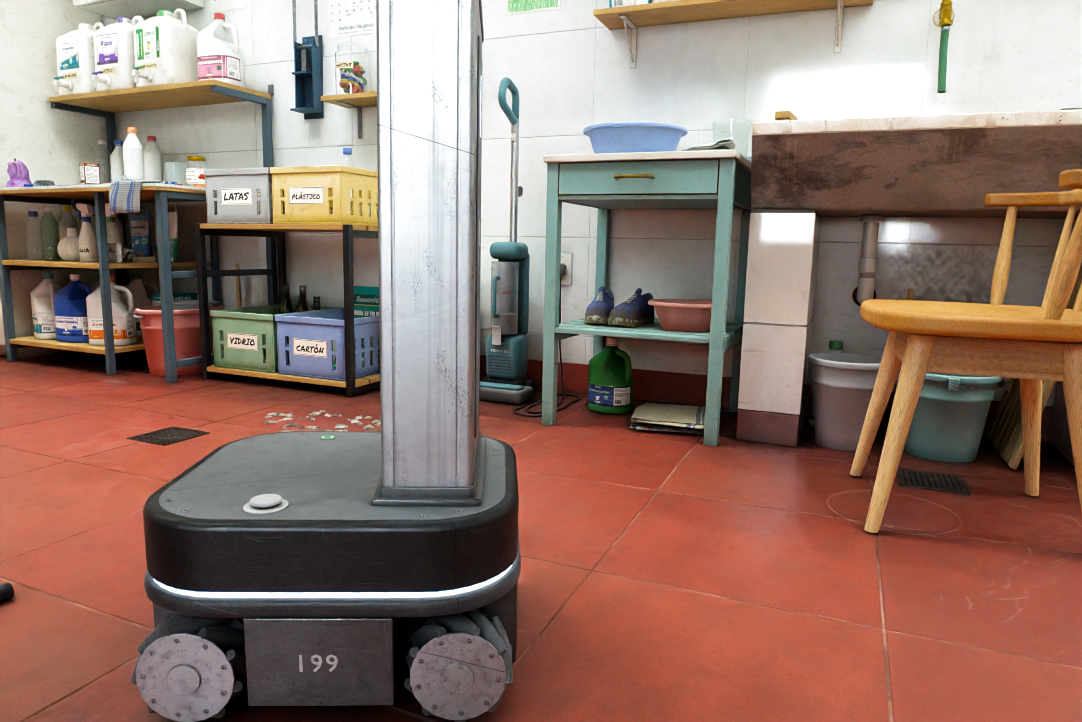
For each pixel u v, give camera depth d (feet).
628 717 2.714
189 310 9.256
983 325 4.102
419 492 2.658
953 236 6.990
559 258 6.973
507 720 2.681
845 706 2.801
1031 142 5.397
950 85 6.826
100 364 10.061
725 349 6.650
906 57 6.941
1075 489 5.502
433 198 2.504
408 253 2.529
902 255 7.191
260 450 3.293
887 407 7.200
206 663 2.536
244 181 8.542
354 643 2.511
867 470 5.894
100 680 2.854
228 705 2.725
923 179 5.813
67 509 4.654
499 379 8.482
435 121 2.463
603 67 8.135
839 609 3.572
